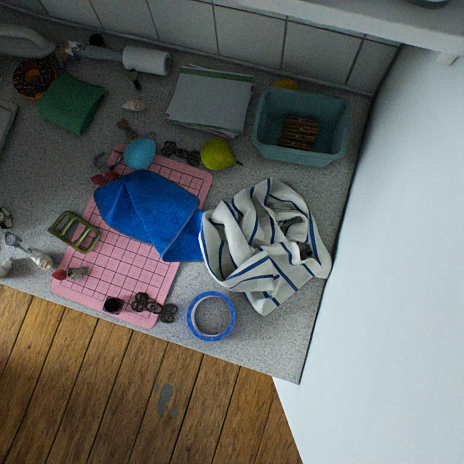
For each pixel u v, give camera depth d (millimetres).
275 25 720
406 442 252
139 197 781
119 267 765
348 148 806
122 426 1534
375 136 689
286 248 712
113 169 801
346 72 785
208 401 1543
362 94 828
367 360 380
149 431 1526
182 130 833
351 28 351
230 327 698
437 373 240
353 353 434
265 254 698
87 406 1558
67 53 841
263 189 757
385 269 409
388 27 336
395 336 327
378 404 319
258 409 1528
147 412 1543
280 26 718
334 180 791
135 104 827
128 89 862
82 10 848
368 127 796
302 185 792
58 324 1642
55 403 1565
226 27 766
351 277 551
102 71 876
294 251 714
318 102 756
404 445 253
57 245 785
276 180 785
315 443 476
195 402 1544
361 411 353
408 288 330
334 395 459
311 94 744
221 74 822
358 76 786
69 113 819
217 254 730
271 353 718
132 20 831
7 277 774
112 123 844
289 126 799
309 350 712
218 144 747
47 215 801
